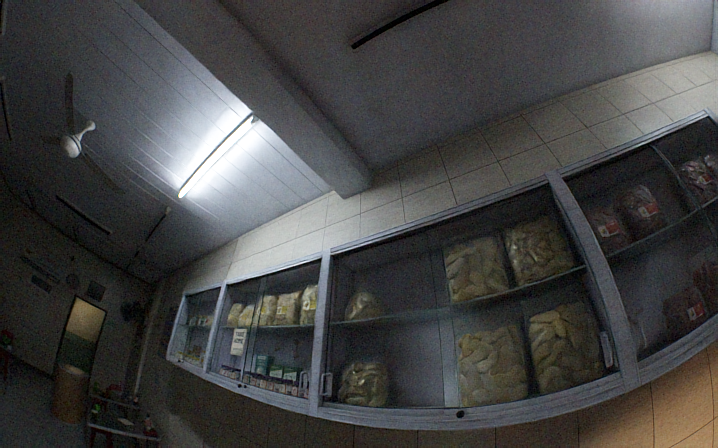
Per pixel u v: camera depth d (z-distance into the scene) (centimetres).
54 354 199.1
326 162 146.8
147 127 133.5
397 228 100.4
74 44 63.8
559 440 38.8
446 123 136.0
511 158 109.9
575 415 40.6
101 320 398.5
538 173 96.1
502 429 53.4
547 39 80.6
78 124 116.3
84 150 140.4
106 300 363.4
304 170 173.0
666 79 50.3
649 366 22.9
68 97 74.8
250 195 196.7
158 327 297.4
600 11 54.0
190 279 294.0
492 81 109.1
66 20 47.1
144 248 305.7
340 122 140.4
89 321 365.5
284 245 189.5
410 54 103.8
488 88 113.0
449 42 95.7
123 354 350.7
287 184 185.2
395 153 158.2
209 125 138.6
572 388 35.9
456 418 49.4
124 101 112.2
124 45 80.8
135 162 160.5
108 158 153.0
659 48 46.4
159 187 188.2
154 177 177.0
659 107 54.4
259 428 105.3
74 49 66.6
